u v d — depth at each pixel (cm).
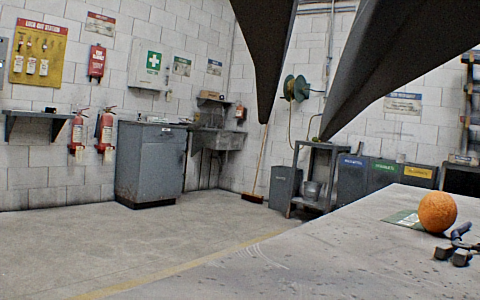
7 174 254.1
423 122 317.2
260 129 444.5
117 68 332.0
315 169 395.3
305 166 403.6
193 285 20.9
